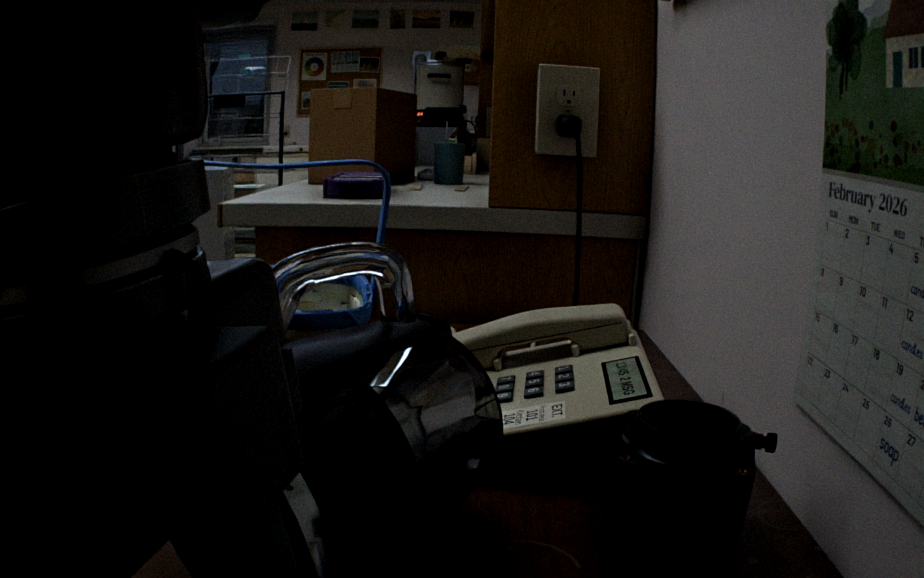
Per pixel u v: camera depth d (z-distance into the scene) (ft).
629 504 1.317
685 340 2.602
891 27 1.094
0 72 0.308
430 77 7.742
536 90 3.052
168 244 0.427
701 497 1.266
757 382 1.886
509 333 2.129
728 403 2.108
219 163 1.883
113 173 0.391
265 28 19.959
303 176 18.896
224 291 0.535
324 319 1.875
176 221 0.418
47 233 0.348
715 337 2.267
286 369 0.628
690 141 2.560
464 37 20.175
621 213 3.187
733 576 1.288
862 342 1.284
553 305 3.325
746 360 1.980
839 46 1.328
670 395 2.355
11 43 0.304
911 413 1.076
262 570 0.652
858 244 1.309
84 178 0.375
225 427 0.411
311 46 20.220
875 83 1.191
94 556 0.365
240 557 0.657
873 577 1.139
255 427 0.445
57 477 0.341
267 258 3.274
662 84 2.935
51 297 0.369
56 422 0.346
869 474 1.227
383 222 2.071
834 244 1.420
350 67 20.351
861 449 1.251
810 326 1.538
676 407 1.498
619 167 3.134
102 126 0.366
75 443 0.360
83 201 0.358
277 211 3.187
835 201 1.411
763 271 1.874
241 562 0.658
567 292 3.310
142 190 0.389
